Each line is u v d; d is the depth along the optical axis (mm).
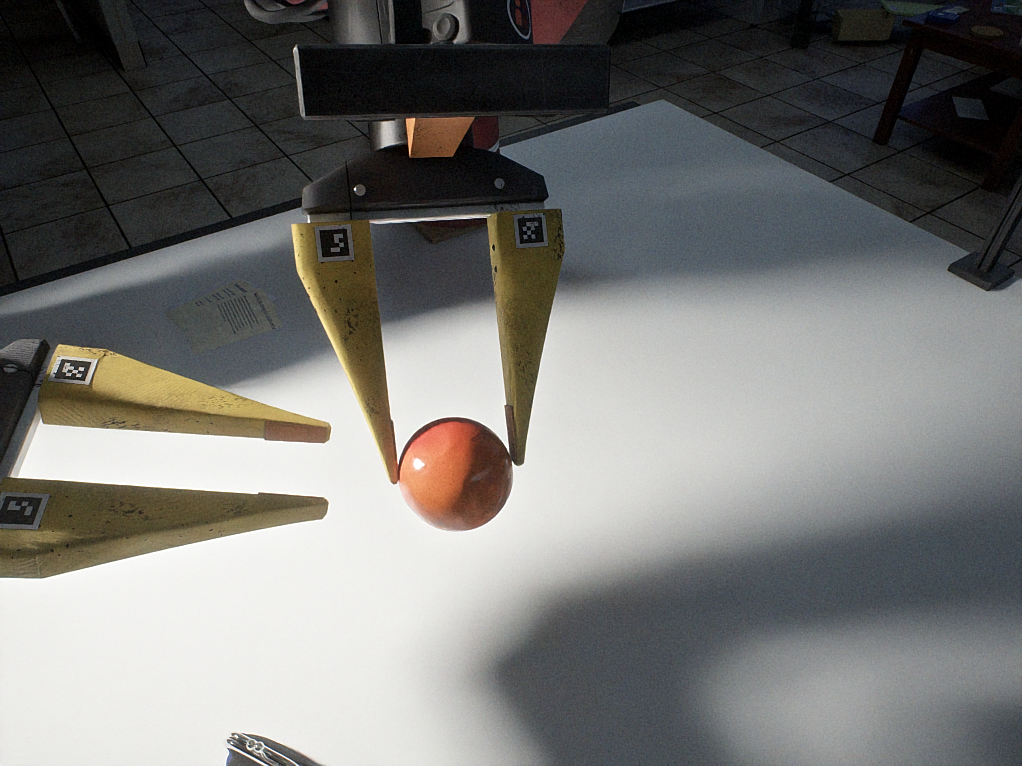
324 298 368
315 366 866
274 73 3449
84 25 3954
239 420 379
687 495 726
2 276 2251
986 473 746
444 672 595
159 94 3272
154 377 376
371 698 580
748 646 611
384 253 1040
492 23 338
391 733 560
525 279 394
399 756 548
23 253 2345
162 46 3715
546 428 792
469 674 594
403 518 706
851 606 637
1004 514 708
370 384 377
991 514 708
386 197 371
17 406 341
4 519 301
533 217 393
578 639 616
